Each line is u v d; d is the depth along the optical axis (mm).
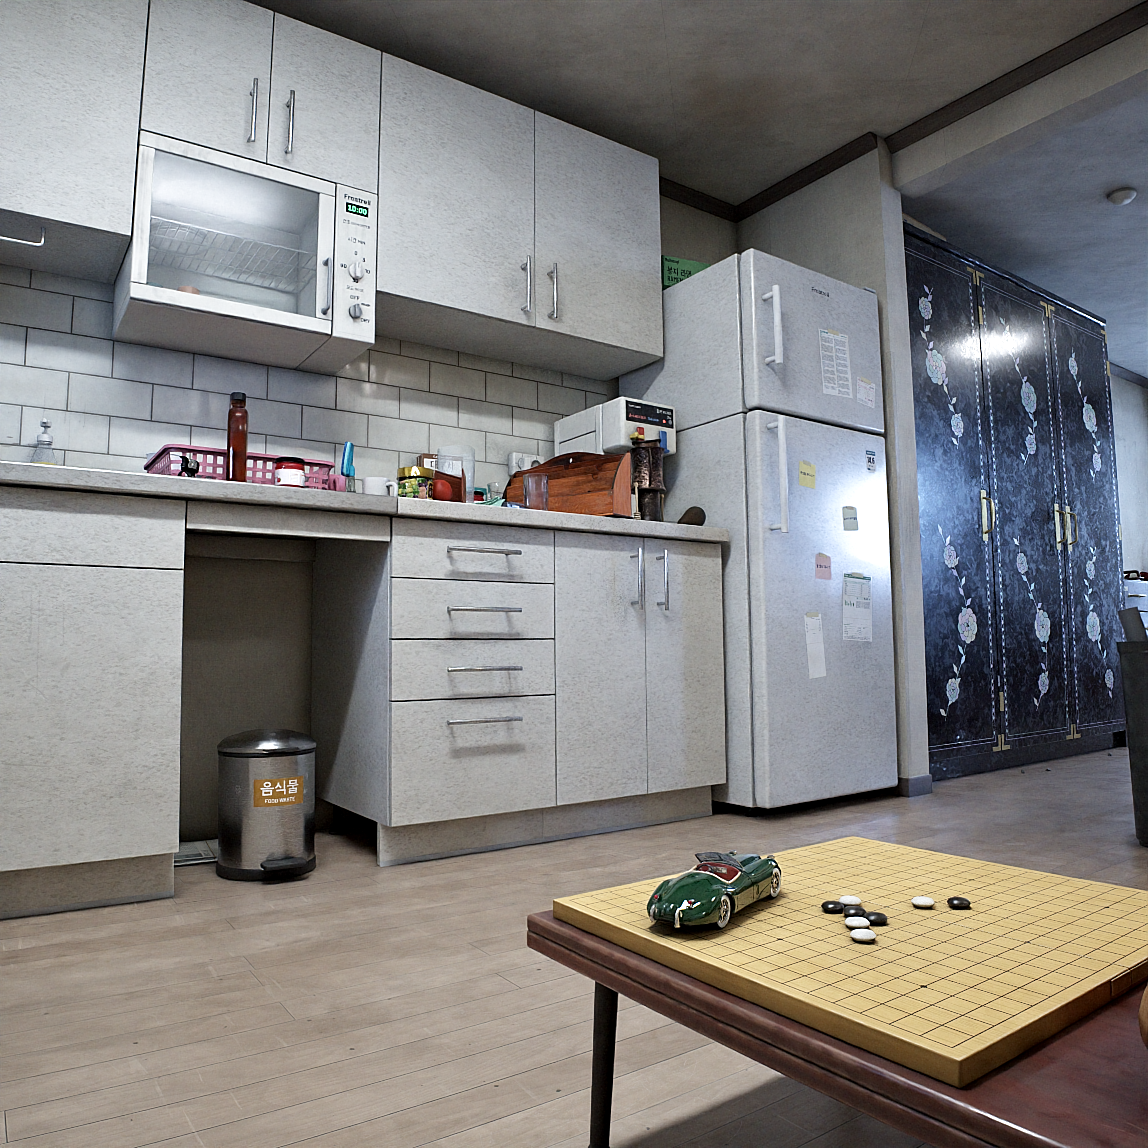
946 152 2884
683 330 2835
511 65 2651
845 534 2742
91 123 1919
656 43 2554
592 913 778
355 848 2192
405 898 1744
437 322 2535
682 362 2834
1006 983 591
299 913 1640
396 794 1972
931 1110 477
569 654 2271
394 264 2332
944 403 3275
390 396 2640
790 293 2680
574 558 2302
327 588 2363
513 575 2192
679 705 2472
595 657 2317
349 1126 888
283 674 2406
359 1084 979
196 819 2247
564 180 2684
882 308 2990
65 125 1887
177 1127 878
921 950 664
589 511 2382
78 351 2156
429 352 2726
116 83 1954
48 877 1622
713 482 2695
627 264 2805
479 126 2520
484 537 2152
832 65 2650
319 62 2247
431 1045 1082
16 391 2070
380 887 1827
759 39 2534
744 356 2608
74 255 2040
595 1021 809
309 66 2230
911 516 2954
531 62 2638
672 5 2393
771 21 2456
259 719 2360
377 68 2343
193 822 2242
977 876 873
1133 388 5761
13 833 1542
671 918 710
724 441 2662
